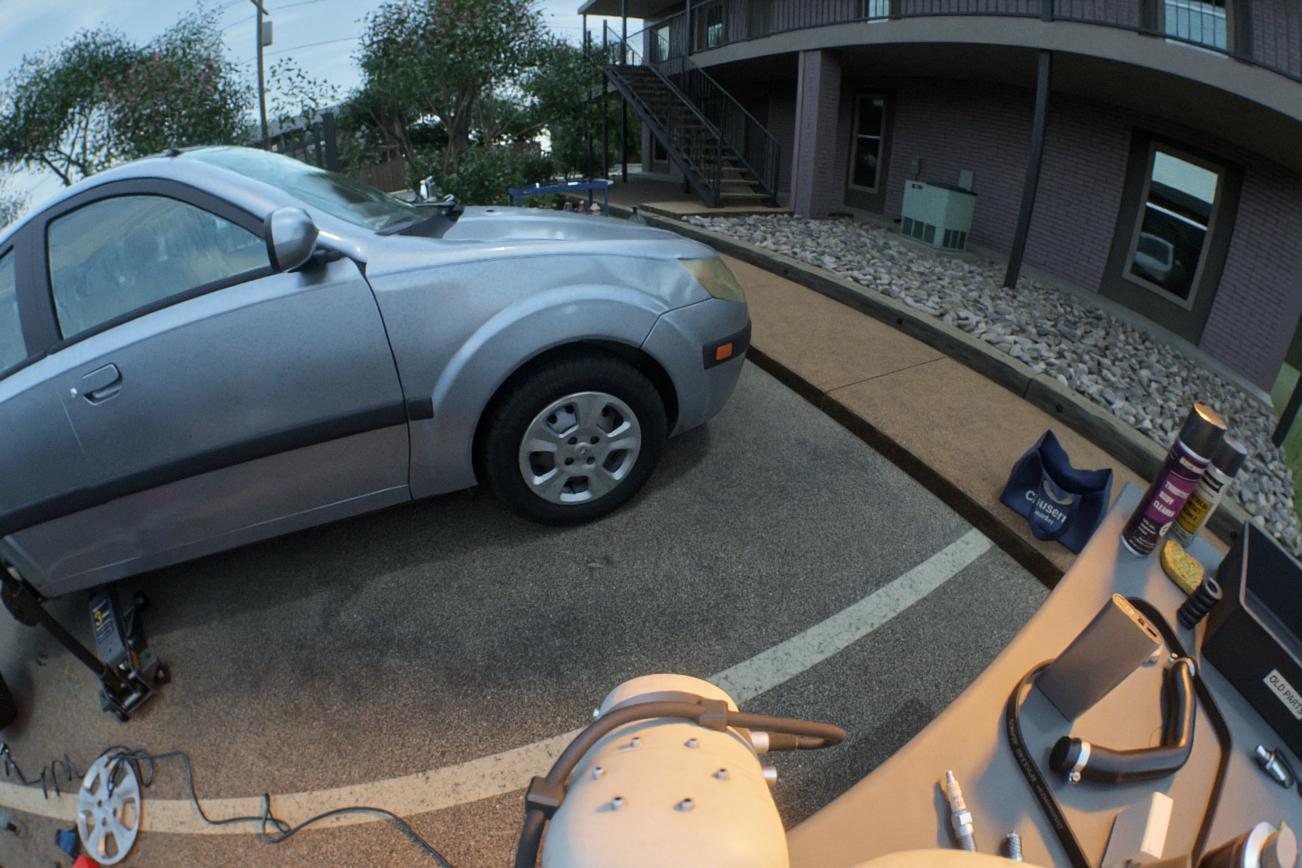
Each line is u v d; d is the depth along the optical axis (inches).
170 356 26.60
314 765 30.55
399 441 43.16
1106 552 19.02
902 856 2.74
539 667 44.21
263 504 37.64
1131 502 22.22
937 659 44.05
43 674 19.93
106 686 21.52
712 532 61.20
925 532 60.55
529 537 59.52
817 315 119.92
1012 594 50.28
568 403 51.60
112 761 18.48
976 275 158.44
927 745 12.63
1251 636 9.50
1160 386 86.81
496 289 41.81
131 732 23.45
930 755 12.30
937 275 146.75
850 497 66.91
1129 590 16.65
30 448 17.02
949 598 50.88
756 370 100.13
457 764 34.35
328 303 34.14
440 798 31.22
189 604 41.64
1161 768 8.23
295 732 32.79
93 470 23.46
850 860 9.73
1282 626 10.91
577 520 59.82
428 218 49.28
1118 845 6.90
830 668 44.43
